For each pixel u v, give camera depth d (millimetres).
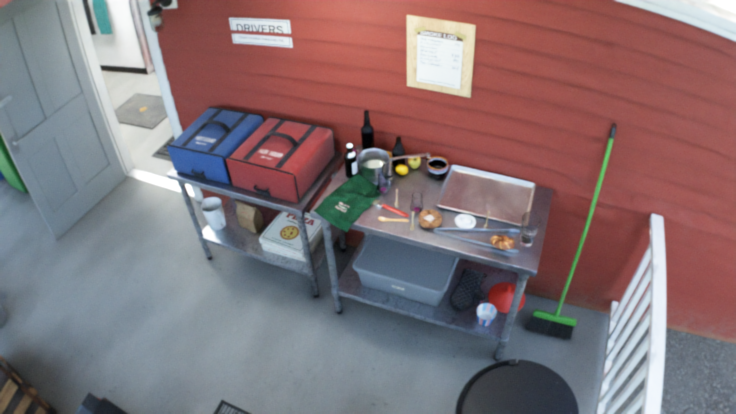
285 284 3176
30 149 3006
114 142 3852
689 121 1874
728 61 1593
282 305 3054
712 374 2456
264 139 2642
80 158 3522
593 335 2785
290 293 3123
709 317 2551
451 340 2835
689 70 1722
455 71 2221
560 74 2023
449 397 2564
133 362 2718
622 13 1703
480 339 2829
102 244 3470
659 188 2171
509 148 2404
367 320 2961
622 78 1904
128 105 5053
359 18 2221
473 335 2852
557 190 2446
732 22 1475
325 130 2682
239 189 2643
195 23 2591
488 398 1571
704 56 1641
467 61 2165
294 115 2812
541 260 2826
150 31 2741
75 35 3025
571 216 2527
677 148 1988
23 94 2792
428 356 2764
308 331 2911
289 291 3134
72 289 3134
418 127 2539
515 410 1529
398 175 2556
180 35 2698
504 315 2662
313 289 3024
